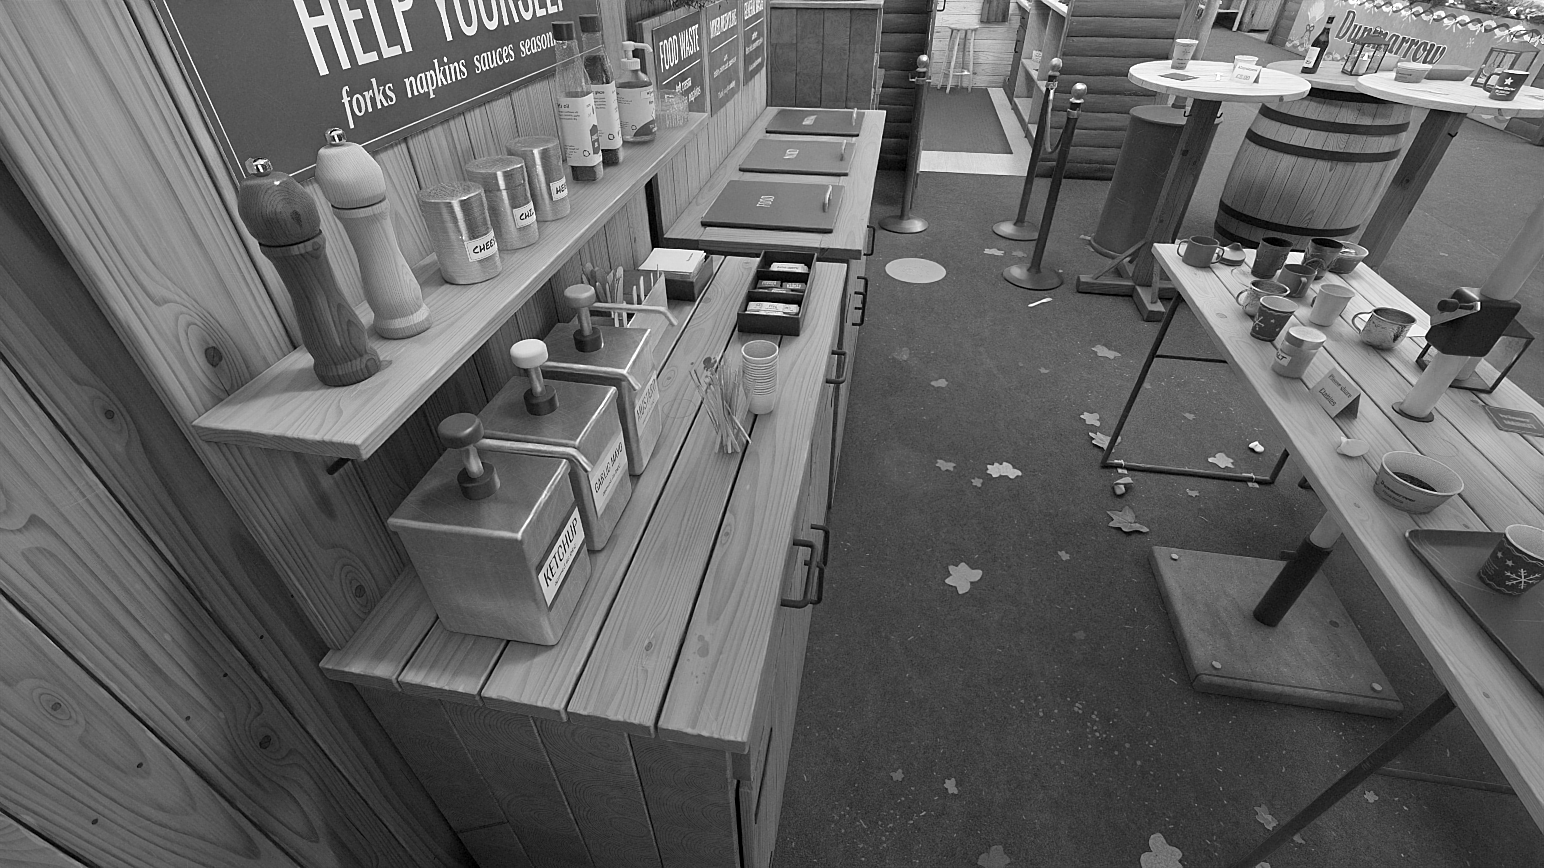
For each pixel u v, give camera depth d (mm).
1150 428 2633
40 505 550
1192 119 2986
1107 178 5056
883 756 1617
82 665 598
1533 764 831
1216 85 2749
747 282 1584
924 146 5832
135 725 645
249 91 602
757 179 2167
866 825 1494
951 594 2001
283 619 806
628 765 835
